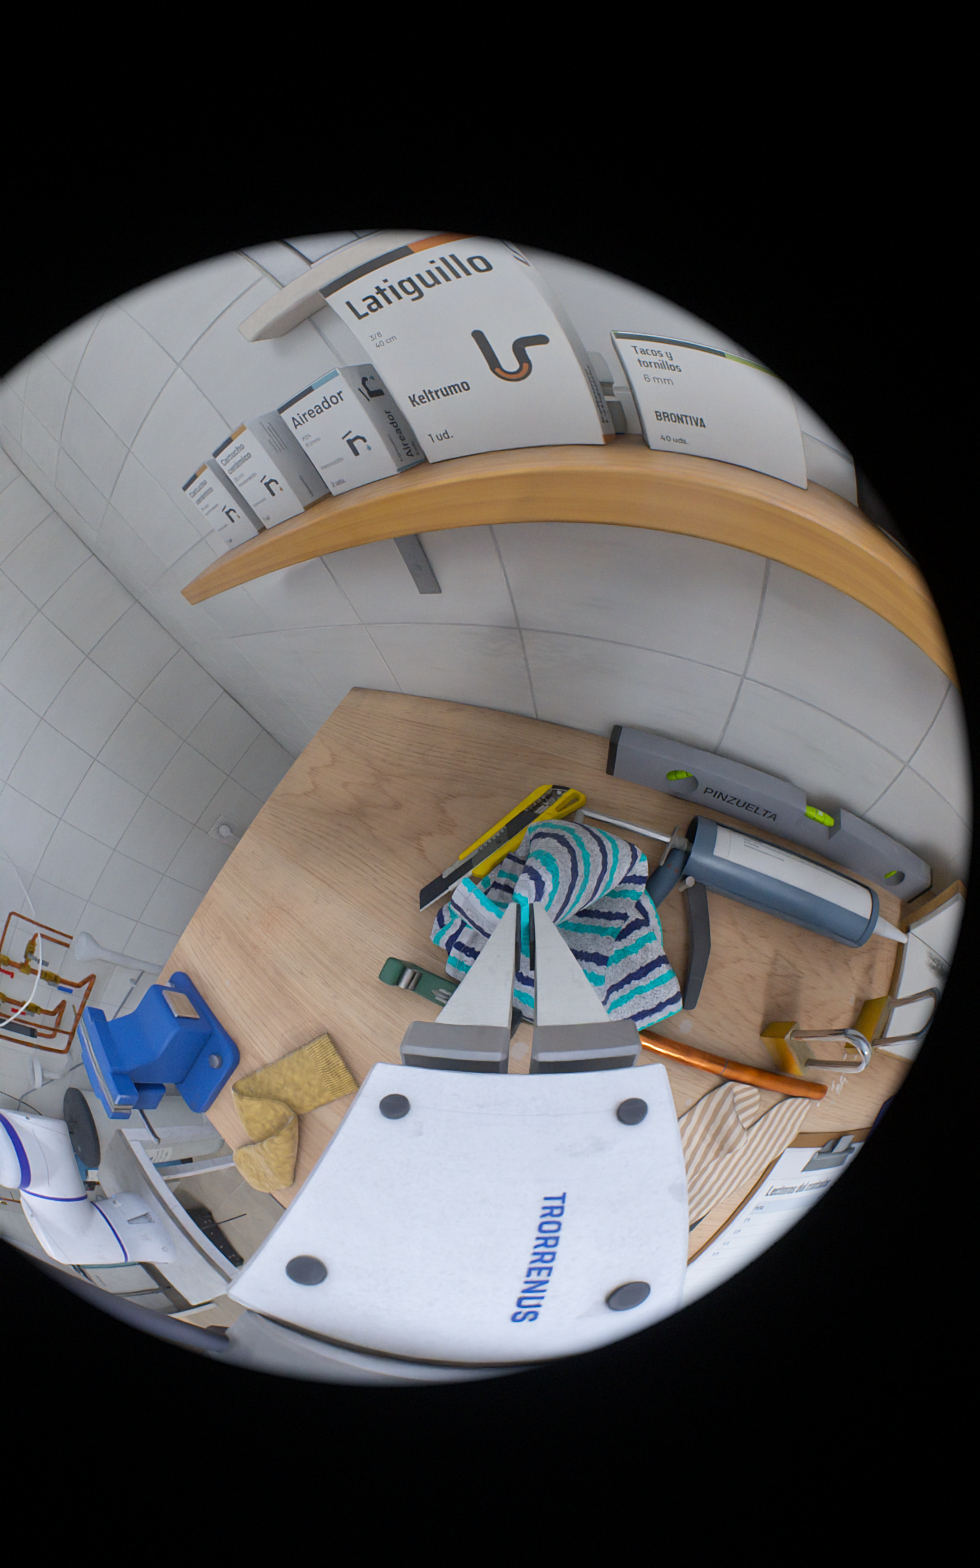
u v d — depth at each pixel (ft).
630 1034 0.192
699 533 0.166
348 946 1.104
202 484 0.556
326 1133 0.789
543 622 0.853
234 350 0.277
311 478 0.529
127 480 0.877
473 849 1.051
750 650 0.478
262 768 3.938
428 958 0.981
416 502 0.317
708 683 0.641
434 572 0.901
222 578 0.658
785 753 0.570
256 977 1.182
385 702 1.624
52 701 1.985
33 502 1.010
